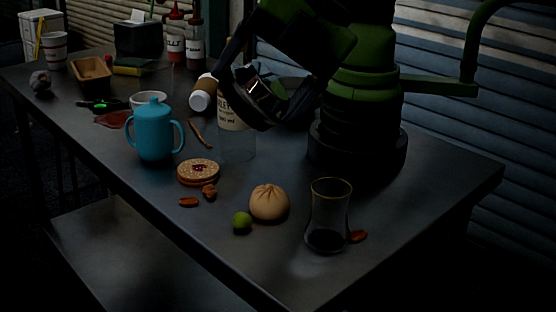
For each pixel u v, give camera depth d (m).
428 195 0.755
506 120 1.916
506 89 1.870
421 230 0.668
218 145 0.890
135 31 1.426
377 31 0.742
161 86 1.183
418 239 0.667
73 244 1.488
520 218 1.987
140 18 1.468
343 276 0.577
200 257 0.637
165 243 1.525
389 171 0.805
